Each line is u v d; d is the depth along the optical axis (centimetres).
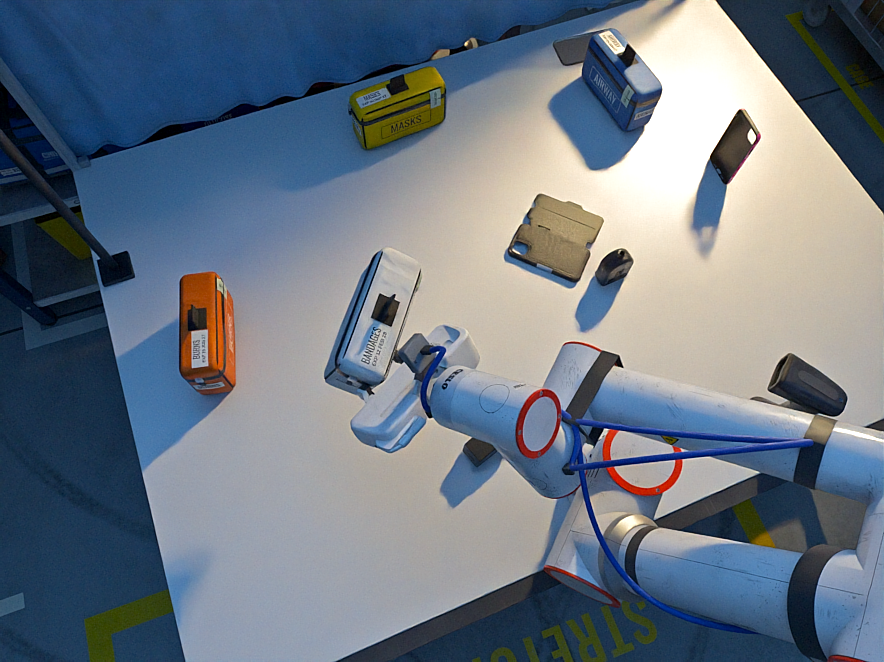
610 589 87.2
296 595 107.2
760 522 184.5
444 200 138.3
